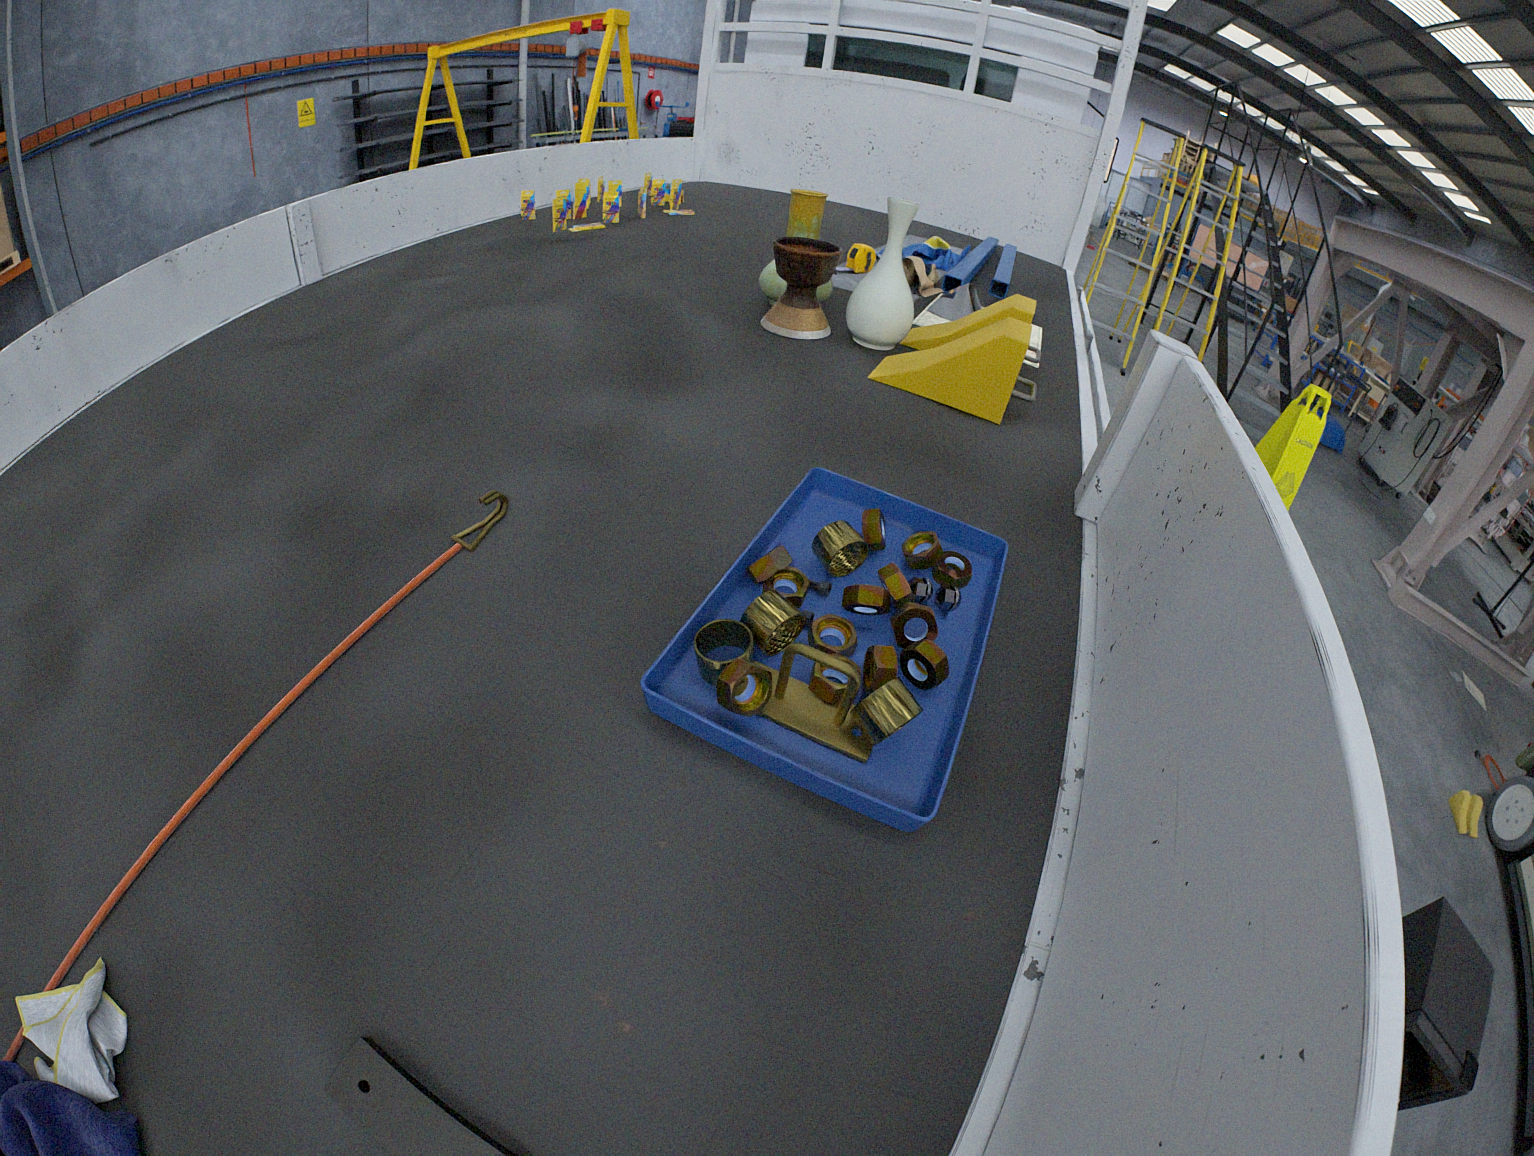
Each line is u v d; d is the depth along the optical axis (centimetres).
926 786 37.5
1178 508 39.8
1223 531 30.7
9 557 32.7
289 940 21.9
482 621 43.8
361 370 74.9
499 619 44.3
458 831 30.9
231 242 86.2
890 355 94.5
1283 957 11.3
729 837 34.0
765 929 29.7
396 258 127.9
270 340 84.8
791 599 47.7
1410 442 348.5
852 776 37.8
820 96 210.5
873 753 39.3
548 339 85.8
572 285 107.8
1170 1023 14.6
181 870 21.7
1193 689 27.9
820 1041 24.6
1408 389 344.1
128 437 56.8
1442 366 334.0
